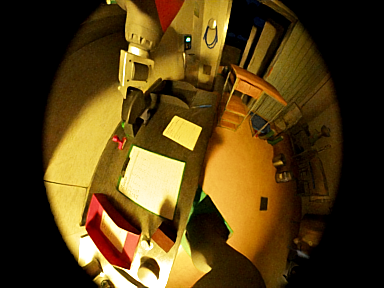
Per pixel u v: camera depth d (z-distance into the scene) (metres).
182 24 0.458
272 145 1.449
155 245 0.175
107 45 0.123
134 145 0.329
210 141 1.411
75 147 0.128
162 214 0.227
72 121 0.102
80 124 0.140
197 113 0.428
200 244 0.197
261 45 1.029
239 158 1.302
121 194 0.236
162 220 0.221
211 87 1.994
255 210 0.919
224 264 0.091
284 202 0.893
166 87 0.534
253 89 0.731
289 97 1.029
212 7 0.506
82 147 0.163
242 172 1.198
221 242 0.177
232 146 1.394
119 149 0.317
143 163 0.298
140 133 0.361
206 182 1.127
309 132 0.913
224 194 1.056
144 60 0.137
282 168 1.221
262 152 1.375
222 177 1.163
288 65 0.617
